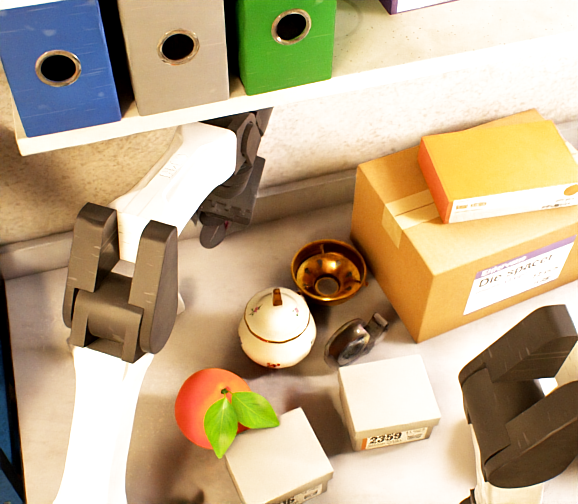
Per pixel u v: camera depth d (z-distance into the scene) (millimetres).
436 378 1077
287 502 942
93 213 712
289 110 1112
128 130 667
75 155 1056
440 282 1005
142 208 729
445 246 1014
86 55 597
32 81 601
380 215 1084
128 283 734
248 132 875
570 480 989
